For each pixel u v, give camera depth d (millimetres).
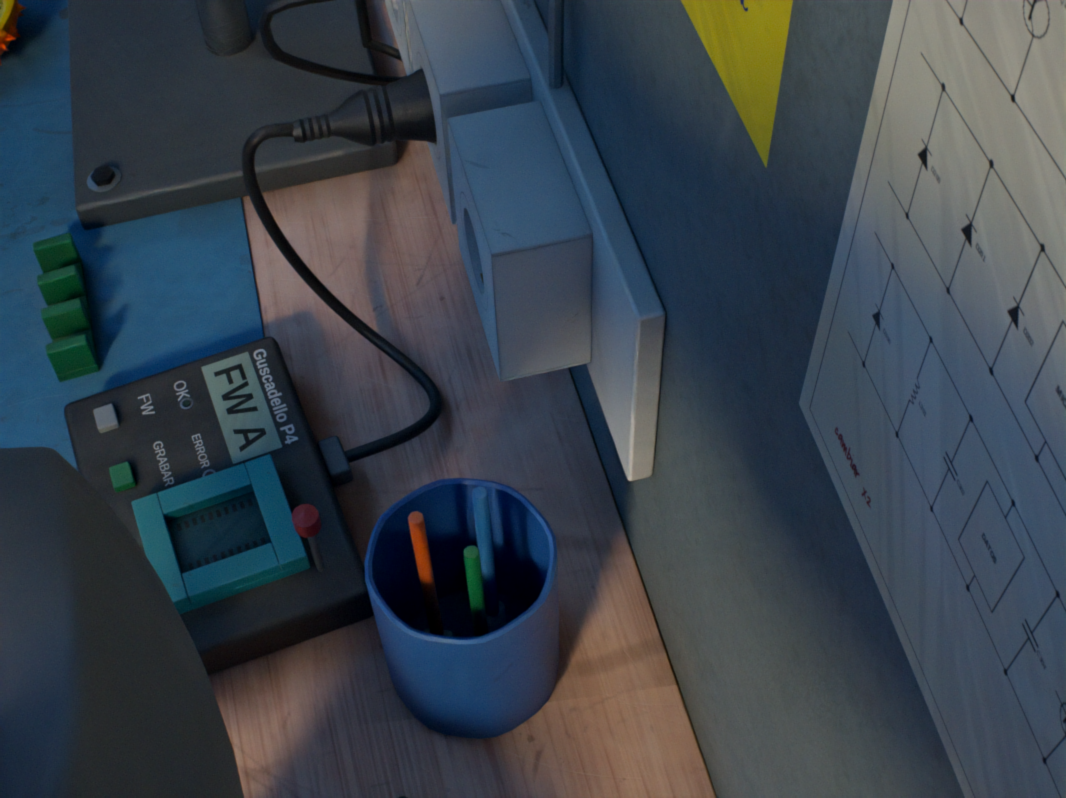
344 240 814
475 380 750
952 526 291
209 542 651
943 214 263
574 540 690
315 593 641
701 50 395
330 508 668
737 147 384
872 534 341
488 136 586
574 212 558
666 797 609
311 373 756
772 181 361
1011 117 227
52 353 735
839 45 296
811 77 317
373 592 561
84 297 784
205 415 702
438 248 808
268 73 874
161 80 875
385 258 805
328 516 666
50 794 157
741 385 434
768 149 355
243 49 888
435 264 801
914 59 259
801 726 448
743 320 416
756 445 431
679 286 483
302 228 821
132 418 702
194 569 635
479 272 621
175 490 660
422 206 829
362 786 616
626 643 655
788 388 387
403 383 750
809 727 438
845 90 299
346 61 879
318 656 655
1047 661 258
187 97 864
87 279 800
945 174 258
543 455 720
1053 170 218
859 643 372
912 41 258
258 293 792
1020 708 274
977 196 247
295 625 638
